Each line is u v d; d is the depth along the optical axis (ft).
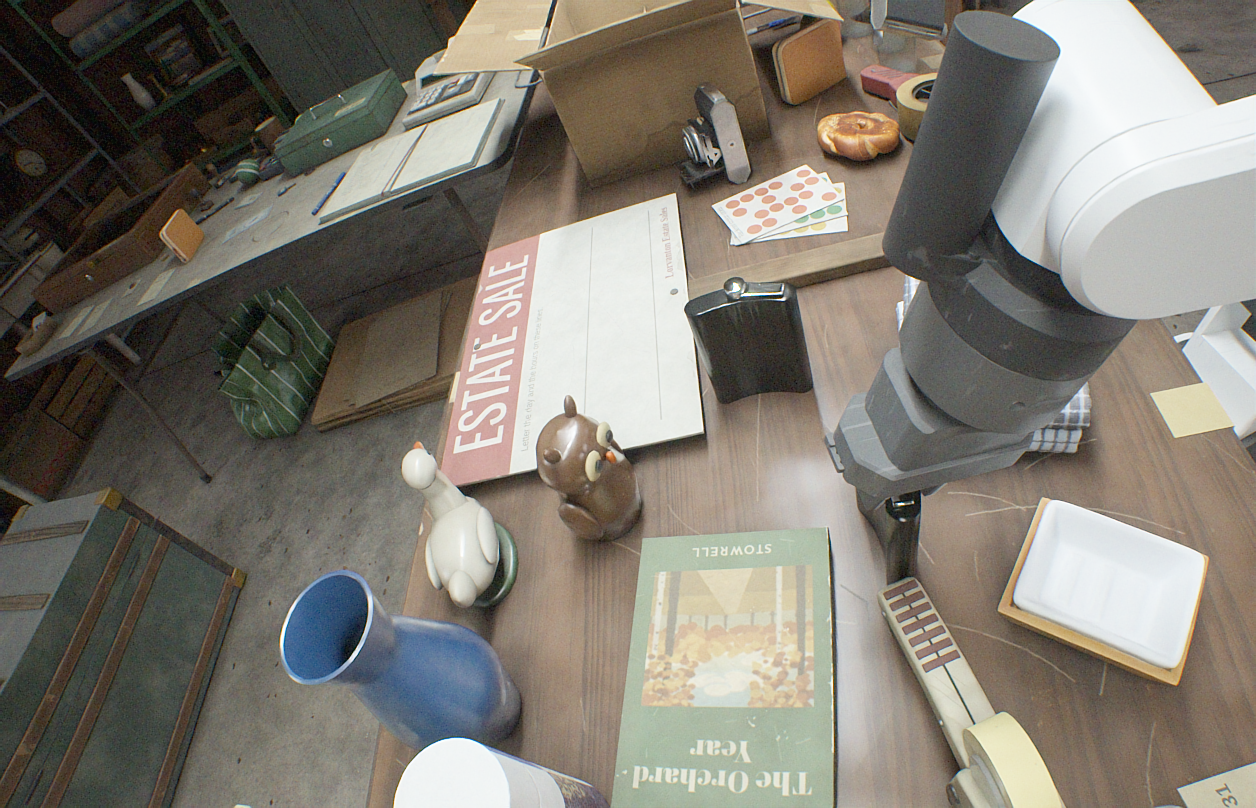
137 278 5.230
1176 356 1.609
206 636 5.231
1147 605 1.227
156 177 11.078
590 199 3.081
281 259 10.205
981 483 1.616
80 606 4.188
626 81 2.706
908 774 1.276
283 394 6.812
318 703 4.727
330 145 4.837
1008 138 0.597
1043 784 0.850
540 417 2.183
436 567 1.790
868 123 2.580
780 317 1.742
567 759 1.542
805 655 1.421
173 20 9.422
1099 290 0.576
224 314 9.773
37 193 9.226
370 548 5.536
